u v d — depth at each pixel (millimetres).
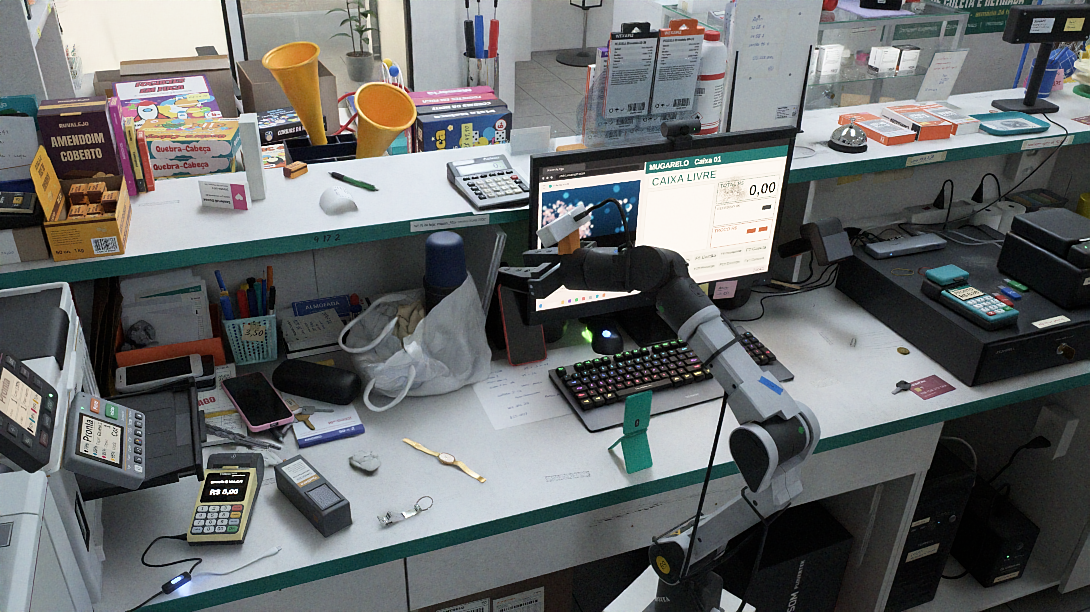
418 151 2103
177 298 1739
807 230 1836
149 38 4497
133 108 2460
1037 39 2165
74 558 1098
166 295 1751
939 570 2088
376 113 2026
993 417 2347
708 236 1782
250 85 2655
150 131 2251
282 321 1792
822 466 1634
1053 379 1753
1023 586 2210
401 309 1664
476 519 1382
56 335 1238
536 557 1476
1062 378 1757
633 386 1660
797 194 1998
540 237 1149
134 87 2576
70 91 1985
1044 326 1722
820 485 1659
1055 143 2119
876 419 1627
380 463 1474
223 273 1834
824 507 2002
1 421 852
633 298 1787
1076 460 2129
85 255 1454
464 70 4968
